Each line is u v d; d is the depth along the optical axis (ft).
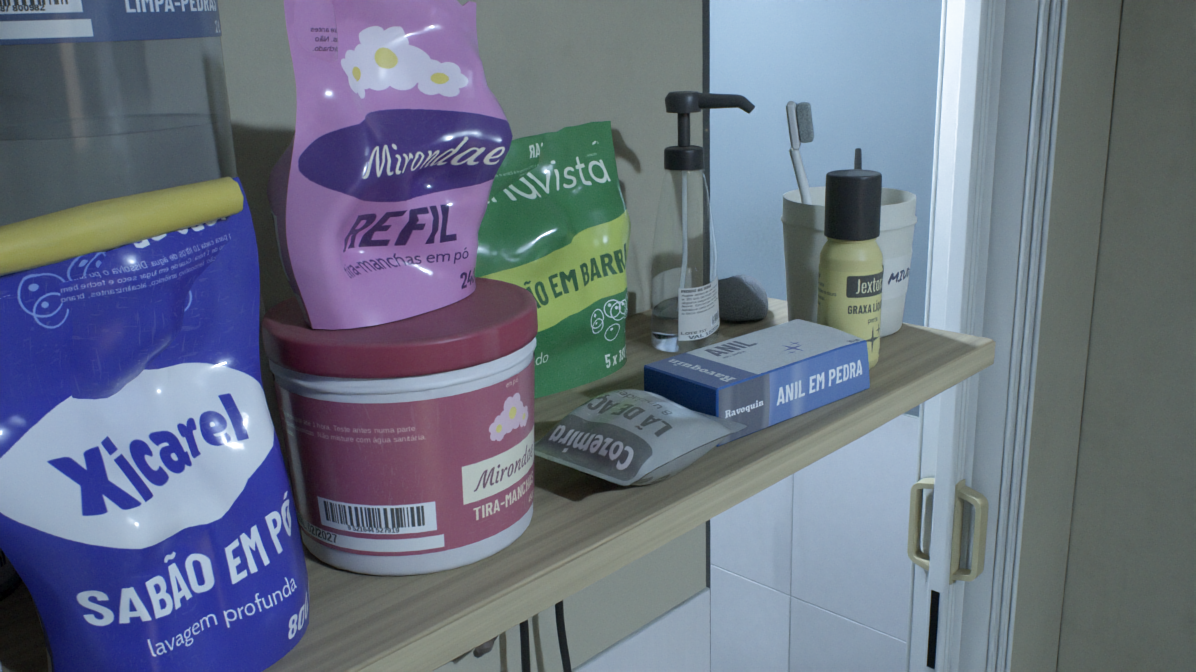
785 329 2.284
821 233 2.496
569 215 2.282
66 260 1.175
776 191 6.008
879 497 5.955
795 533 6.419
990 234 4.567
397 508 1.502
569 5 2.512
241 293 1.378
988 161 4.499
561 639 2.670
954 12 4.419
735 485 1.870
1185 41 4.821
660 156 2.833
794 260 2.581
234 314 1.377
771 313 2.821
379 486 1.492
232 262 1.357
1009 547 4.969
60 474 1.181
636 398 1.862
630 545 1.688
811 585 6.423
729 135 6.144
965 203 4.431
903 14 5.277
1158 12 4.870
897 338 2.580
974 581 4.993
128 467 1.222
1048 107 4.518
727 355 2.125
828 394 2.157
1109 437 5.450
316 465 1.517
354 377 1.437
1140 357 5.261
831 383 2.155
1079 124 4.851
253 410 1.371
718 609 6.995
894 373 2.338
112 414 1.280
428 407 1.464
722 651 7.055
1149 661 5.563
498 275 2.149
